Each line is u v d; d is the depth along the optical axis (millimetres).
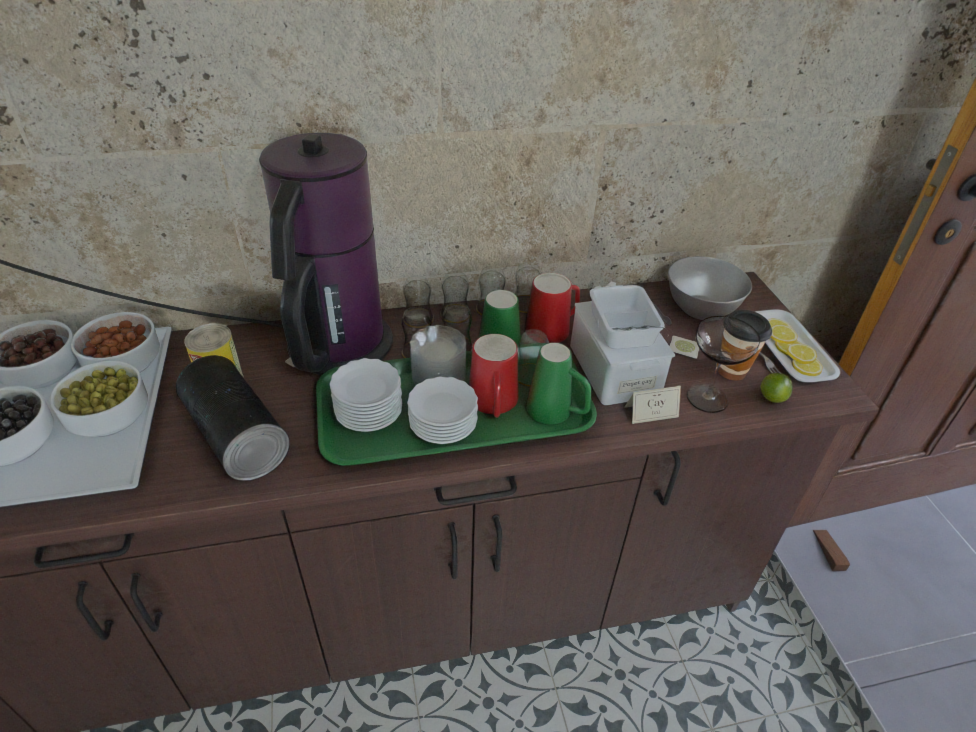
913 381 1581
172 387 1184
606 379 1145
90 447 1068
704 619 1766
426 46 1076
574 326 1260
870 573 1787
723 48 1183
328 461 1069
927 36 1253
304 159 1016
